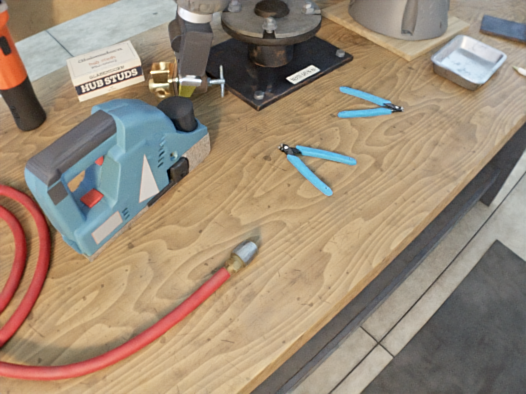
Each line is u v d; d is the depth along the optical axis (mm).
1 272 501
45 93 745
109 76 719
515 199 1716
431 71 794
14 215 560
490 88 766
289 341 454
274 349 448
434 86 761
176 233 544
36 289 474
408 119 696
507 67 820
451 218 1379
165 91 683
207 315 473
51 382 417
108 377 424
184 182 600
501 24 926
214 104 714
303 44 824
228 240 538
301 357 1084
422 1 792
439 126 686
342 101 723
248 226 552
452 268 1500
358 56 820
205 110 704
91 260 513
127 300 482
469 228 1616
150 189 545
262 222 556
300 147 634
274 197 583
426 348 1303
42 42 2555
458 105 726
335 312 512
